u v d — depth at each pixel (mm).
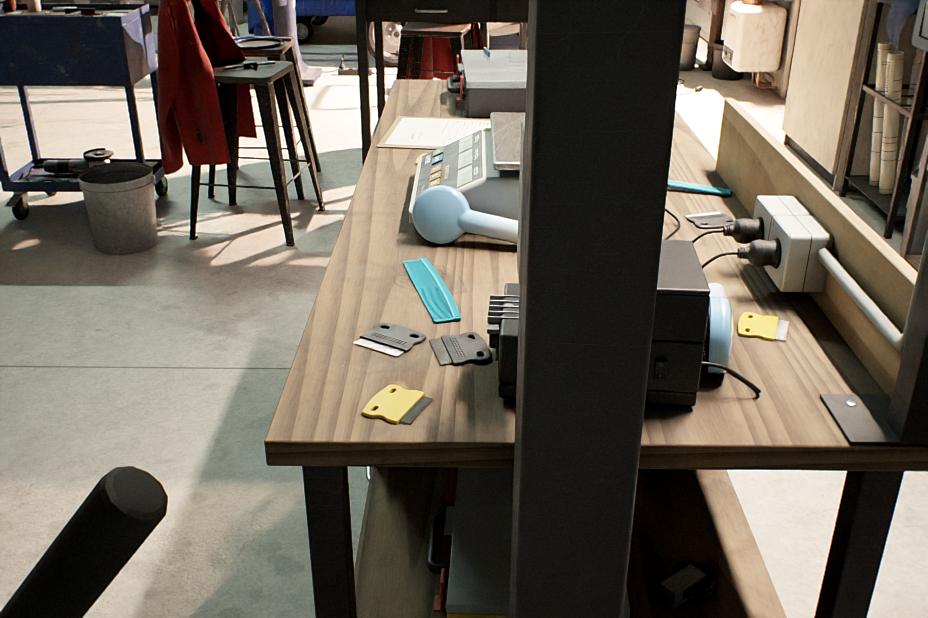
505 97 1957
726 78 6534
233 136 4016
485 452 891
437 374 1003
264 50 4027
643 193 671
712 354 963
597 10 615
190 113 3624
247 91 3905
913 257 3360
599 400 748
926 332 836
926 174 3250
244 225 3957
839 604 997
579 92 639
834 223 1107
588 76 634
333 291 1192
